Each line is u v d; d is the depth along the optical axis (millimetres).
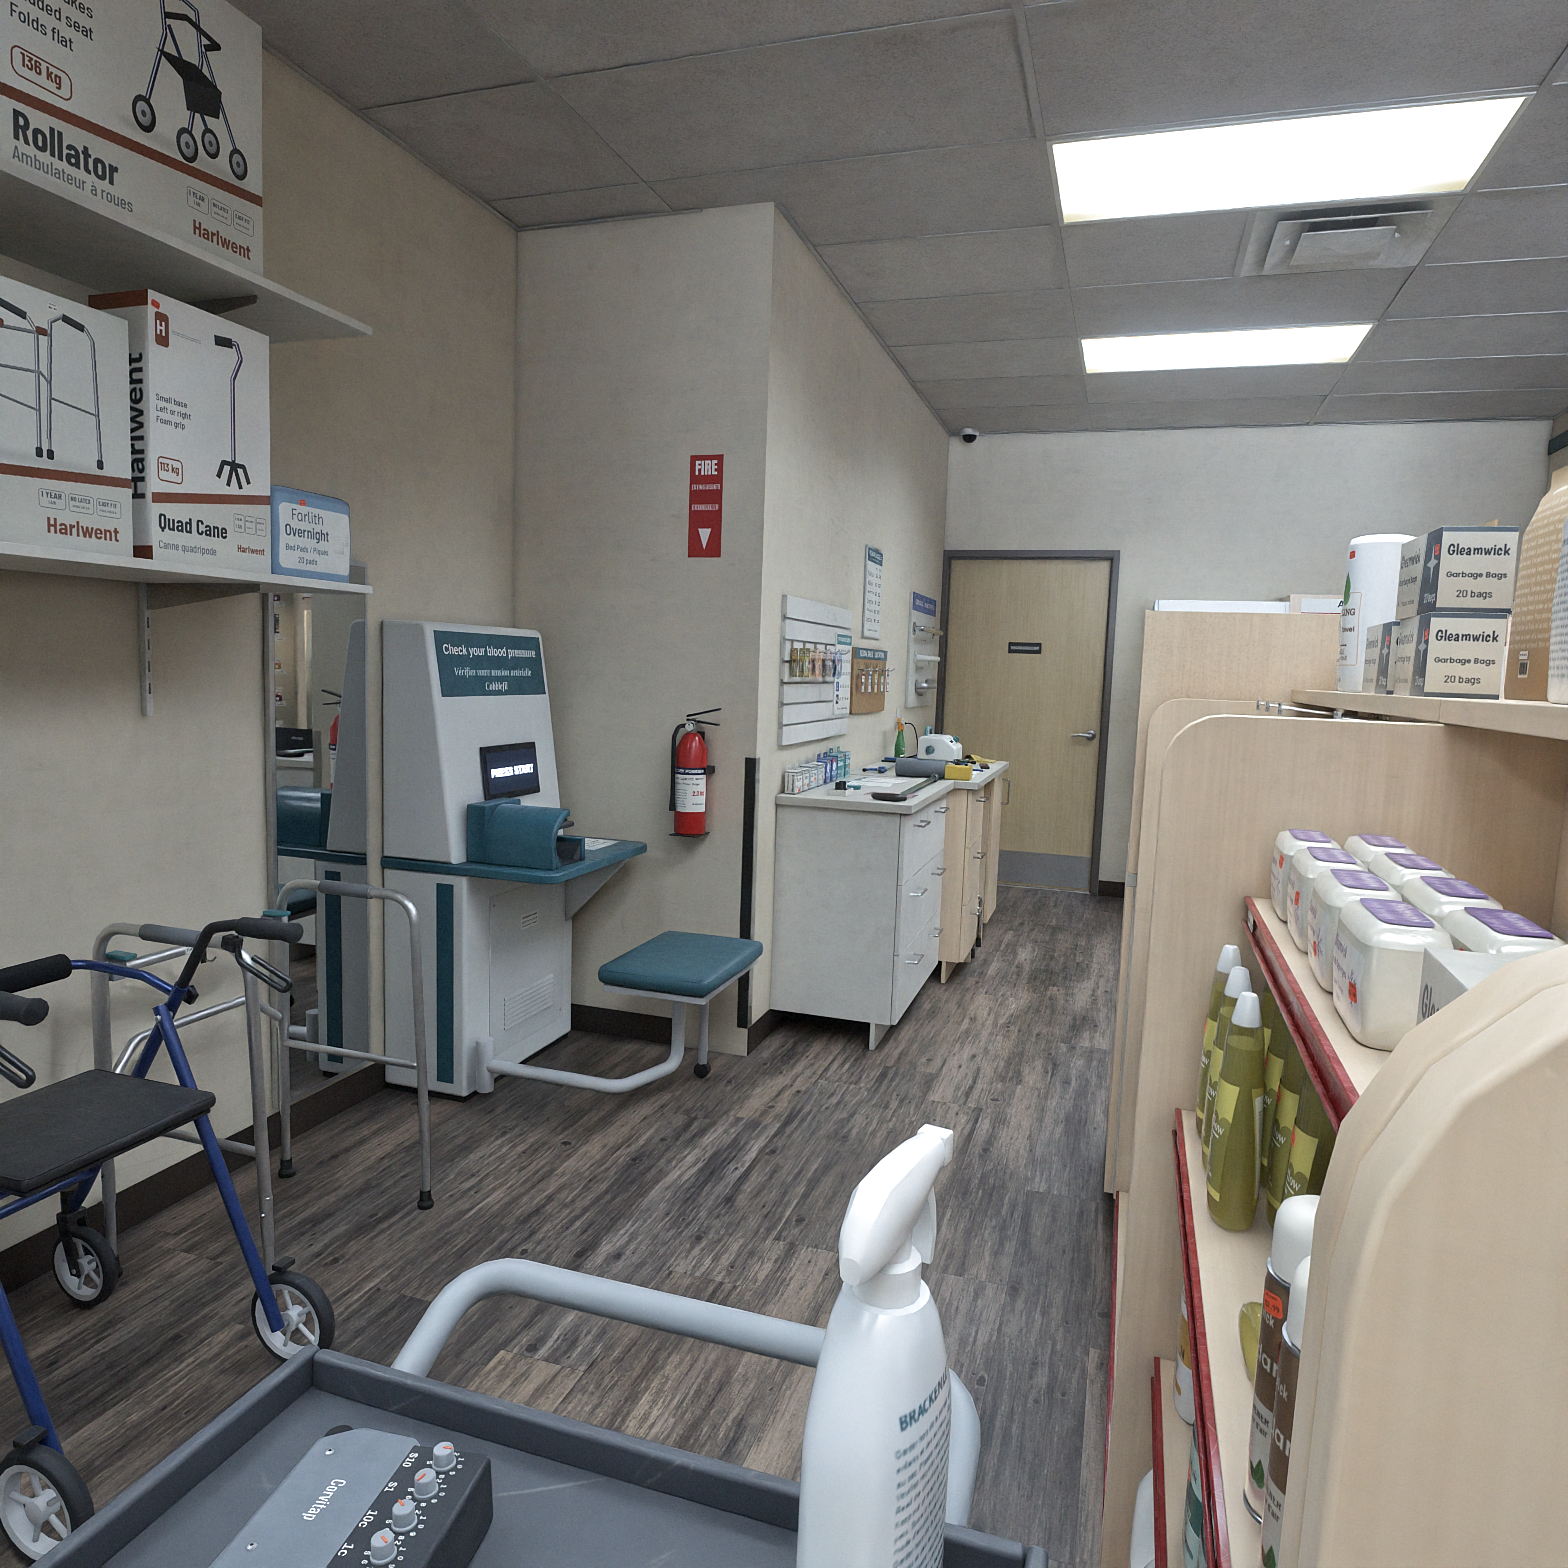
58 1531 1532
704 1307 757
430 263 3293
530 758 3599
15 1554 1569
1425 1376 183
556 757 3870
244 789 2736
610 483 3706
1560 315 4170
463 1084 3249
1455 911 825
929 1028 4105
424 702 3165
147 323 1971
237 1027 2764
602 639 3770
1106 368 5147
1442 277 3842
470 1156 2916
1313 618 2368
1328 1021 827
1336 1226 204
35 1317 2135
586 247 3654
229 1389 1952
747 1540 608
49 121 1766
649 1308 761
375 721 3199
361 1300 2243
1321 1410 199
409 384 3240
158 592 2392
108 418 1911
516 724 3559
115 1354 2034
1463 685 1398
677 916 3777
